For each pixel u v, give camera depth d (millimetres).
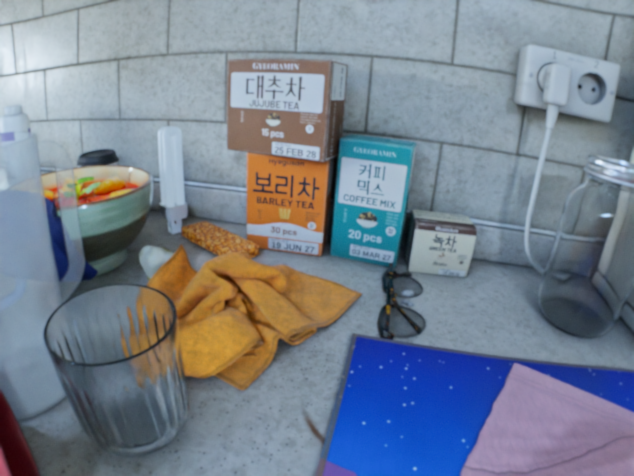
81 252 337
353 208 441
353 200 437
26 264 270
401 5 403
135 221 378
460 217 448
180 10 465
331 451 208
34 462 164
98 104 552
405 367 282
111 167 465
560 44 369
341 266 448
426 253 432
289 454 208
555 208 443
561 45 369
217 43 473
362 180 425
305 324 315
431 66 422
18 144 498
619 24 340
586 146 404
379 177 417
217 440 212
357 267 448
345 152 420
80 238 326
